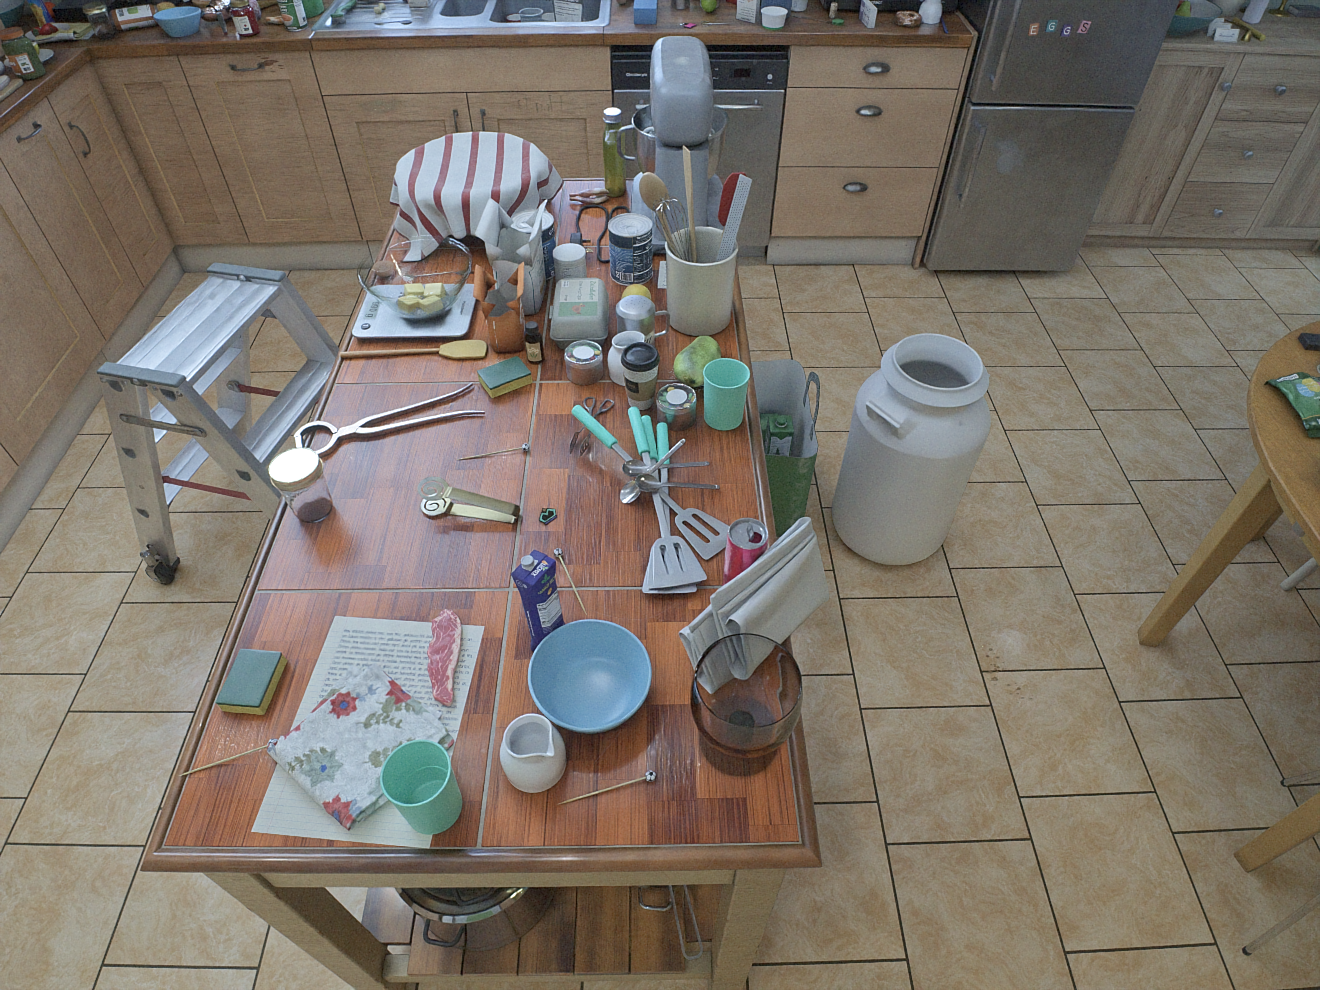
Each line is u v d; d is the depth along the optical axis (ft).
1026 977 5.273
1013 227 10.206
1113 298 10.514
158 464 6.329
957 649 6.972
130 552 7.641
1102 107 9.124
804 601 3.560
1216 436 8.771
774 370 7.927
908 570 7.540
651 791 3.145
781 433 7.722
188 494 8.143
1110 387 9.308
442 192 5.346
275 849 2.981
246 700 3.306
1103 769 6.241
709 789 3.151
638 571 3.856
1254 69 9.447
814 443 7.219
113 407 5.780
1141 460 8.516
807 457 6.984
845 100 9.239
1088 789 6.135
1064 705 6.612
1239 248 11.386
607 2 9.258
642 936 4.864
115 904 5.536
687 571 3.791
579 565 3.879
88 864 5.714
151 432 6.010
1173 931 5.447
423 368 4.859
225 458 5.904
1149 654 6.932
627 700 3.358
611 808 3.099
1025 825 5.955
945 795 6.112
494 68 8.909
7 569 7.492
